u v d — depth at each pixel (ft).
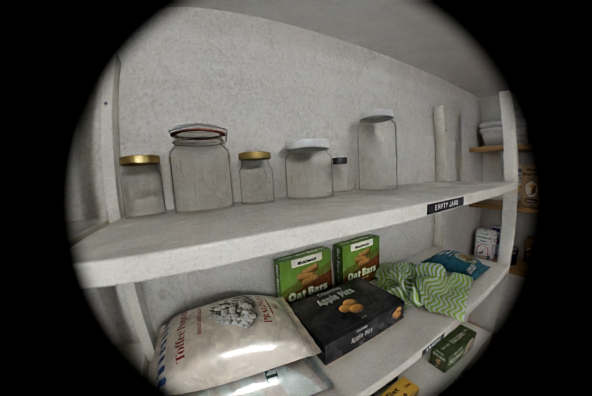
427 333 1.260
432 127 2.603
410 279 1.755
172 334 0.883
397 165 2.314
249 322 0.934
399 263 2.330
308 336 1.038
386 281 1.889
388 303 1.419
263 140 1.584
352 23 1.599
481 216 3.600
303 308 1.443
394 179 2.307
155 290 1.309
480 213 3.575
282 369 0.928
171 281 1.356
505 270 1.872
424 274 1.880
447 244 3.021
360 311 1.363
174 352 0.781
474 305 1.482
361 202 1.130
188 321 0.947
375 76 2.069
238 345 0.836
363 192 1.674
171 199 1.326
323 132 1.827
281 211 0.991
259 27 1.485
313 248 1.819
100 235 0.672
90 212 1.099
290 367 0.946
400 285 1.712
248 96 1.503
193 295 1.430
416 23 1.543
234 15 1.388
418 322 1.380
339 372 1.053
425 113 2.513
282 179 1.682
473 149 3.094
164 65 1.223
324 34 1.751
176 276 1.370
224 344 0.827
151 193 1.266
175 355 0.770
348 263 1.860
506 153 1.899
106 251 0.493
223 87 1.415
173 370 0.720
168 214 1.105
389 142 2.227
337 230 0.743
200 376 0.737
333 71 1.827
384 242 2.313
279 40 1.569
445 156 2.532
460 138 2.997
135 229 0.757
